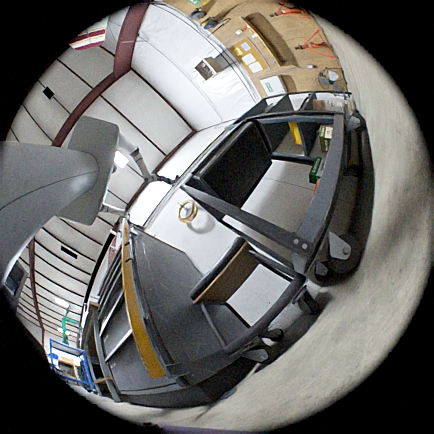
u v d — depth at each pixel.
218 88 2.653
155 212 2.124
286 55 0.813
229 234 1.026
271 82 1.561
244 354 0.235
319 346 0.083
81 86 1.507
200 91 3.023
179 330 0.305
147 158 5.251
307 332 0.184
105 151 0.373
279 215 0.848
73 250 4.307
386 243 0.065
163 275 0.577
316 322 0.186
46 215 0.090
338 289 0.202
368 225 0.173
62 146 2.480
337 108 0.548
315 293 0.459
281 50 0.753
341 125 0.287
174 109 4.669
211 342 0.318
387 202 0.083
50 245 3.227
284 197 0.892
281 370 0.099
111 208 0.947
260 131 0.906
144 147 4.953
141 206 4.141
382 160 0.102
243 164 0.858
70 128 2.359
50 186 0.090
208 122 4.531
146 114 4.236
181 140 5.691
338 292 0.188
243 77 1.920
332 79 0.594
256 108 1.330
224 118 3.842
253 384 0.101
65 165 0.136
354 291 0.109
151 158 5.354
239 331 0.468
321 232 0.238
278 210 0.872
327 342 0.073
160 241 0.977
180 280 0.649
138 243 0.674
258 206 1.000
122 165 4.383
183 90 3.310
